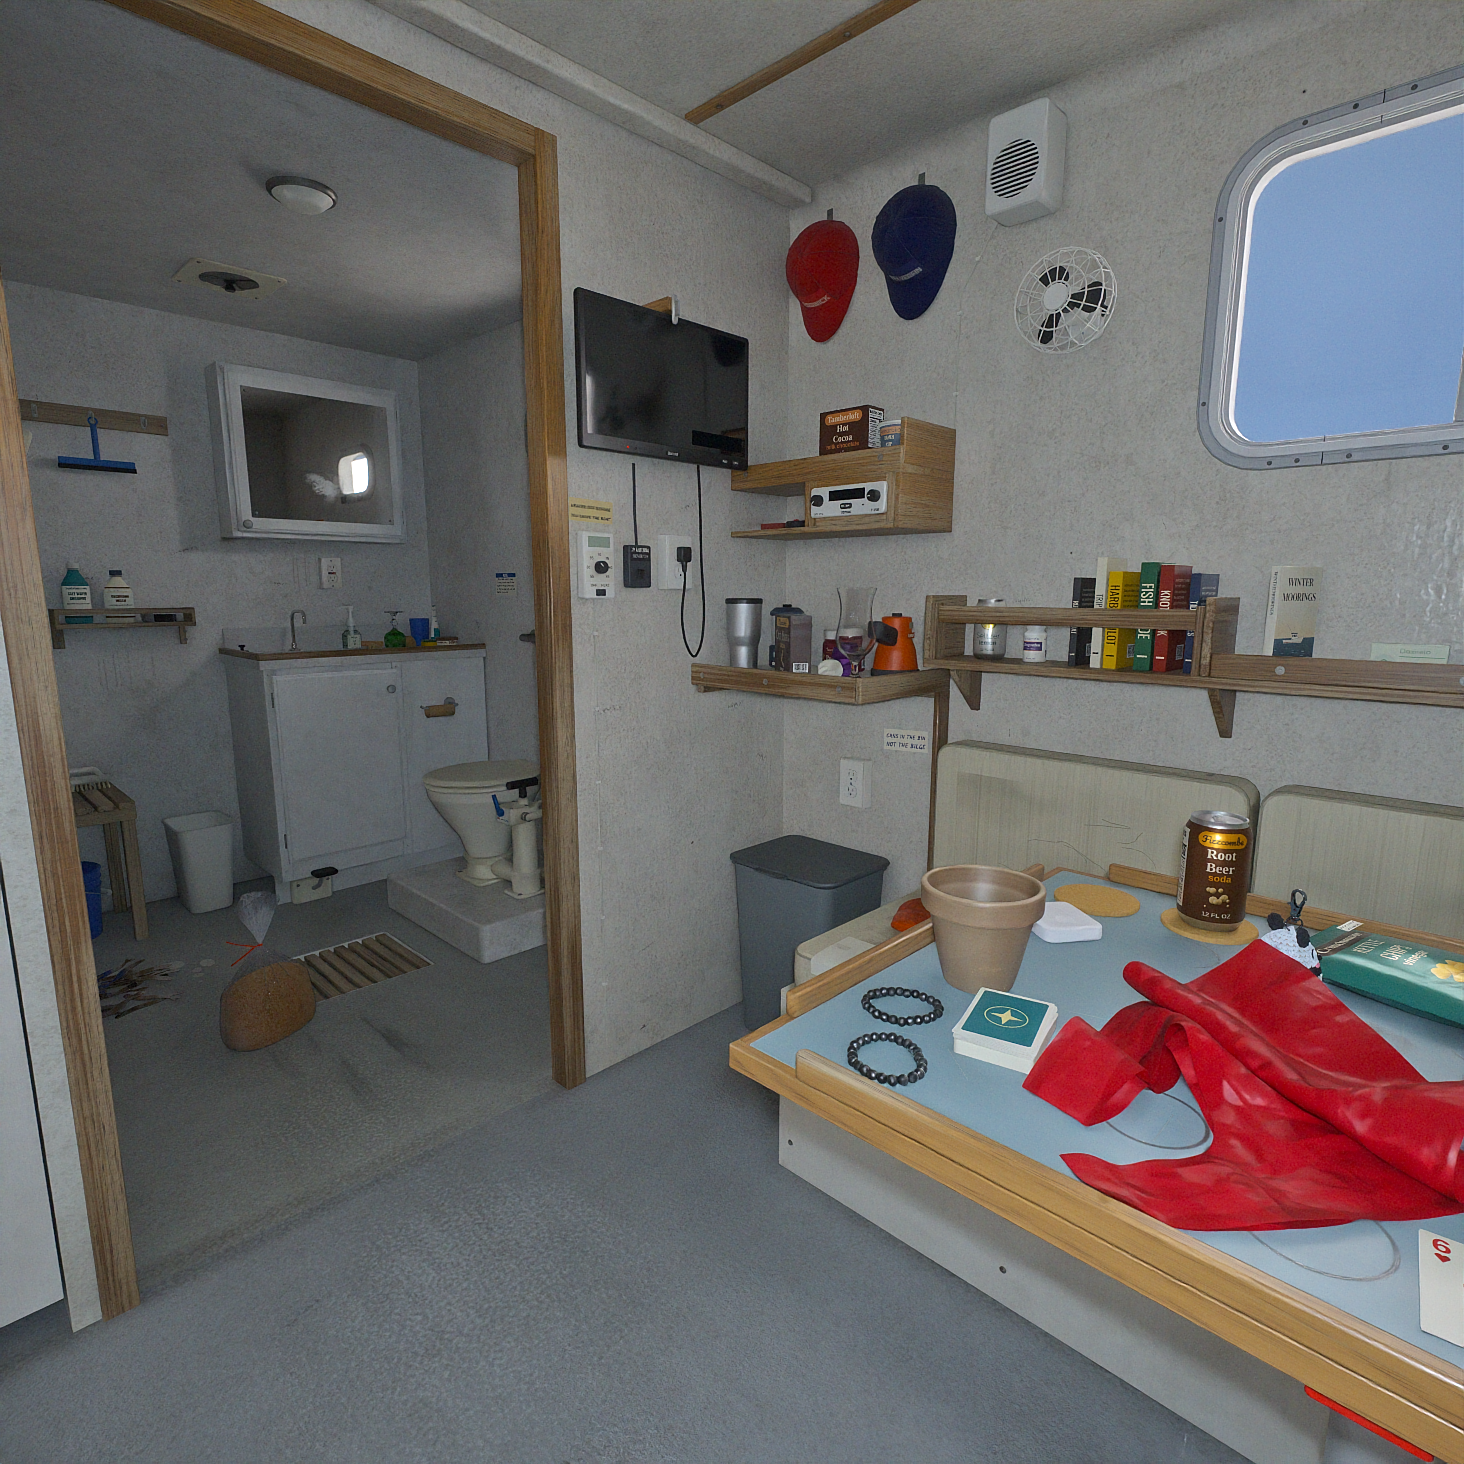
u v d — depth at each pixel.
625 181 1.694
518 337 2.892
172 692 2.940
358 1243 1.421
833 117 1.640
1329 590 1.377
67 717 2.740
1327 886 1.350
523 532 3.014
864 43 1.418
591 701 1.788
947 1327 1.261
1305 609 1.346
